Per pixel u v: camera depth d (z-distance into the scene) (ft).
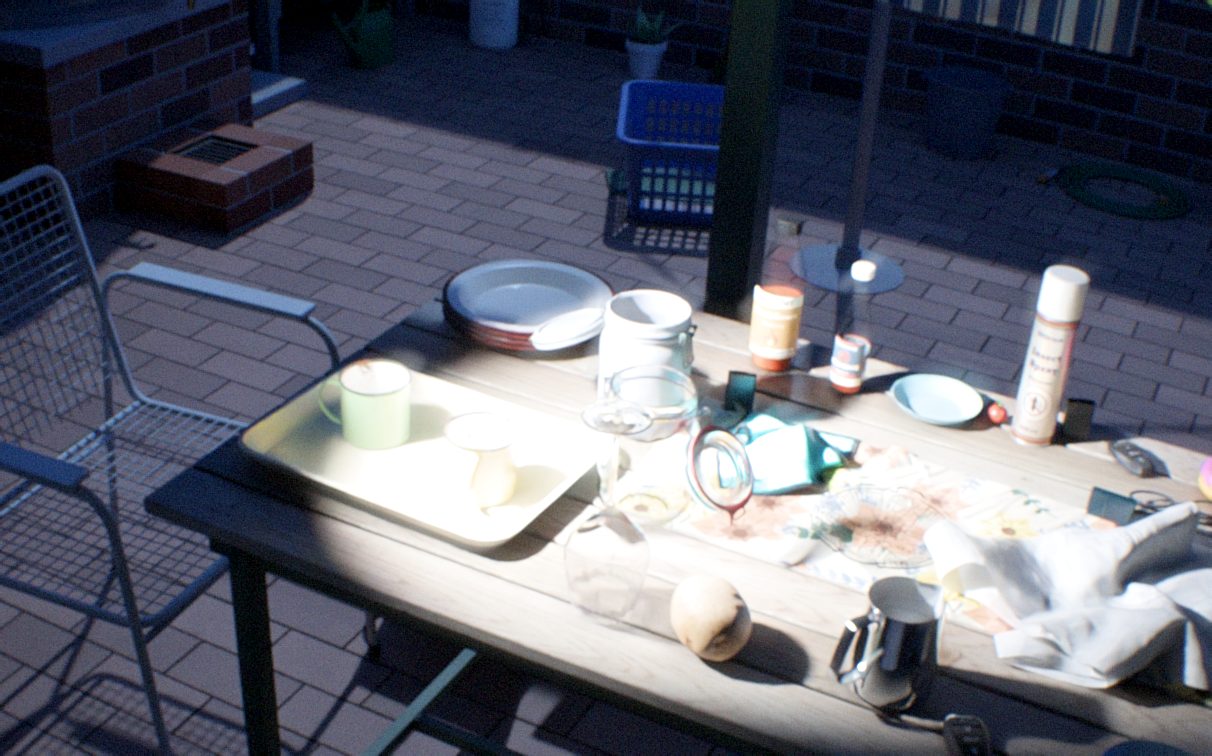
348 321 12.243
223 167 13.663
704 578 4.999
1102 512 5.757
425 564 5.373
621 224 14.134
